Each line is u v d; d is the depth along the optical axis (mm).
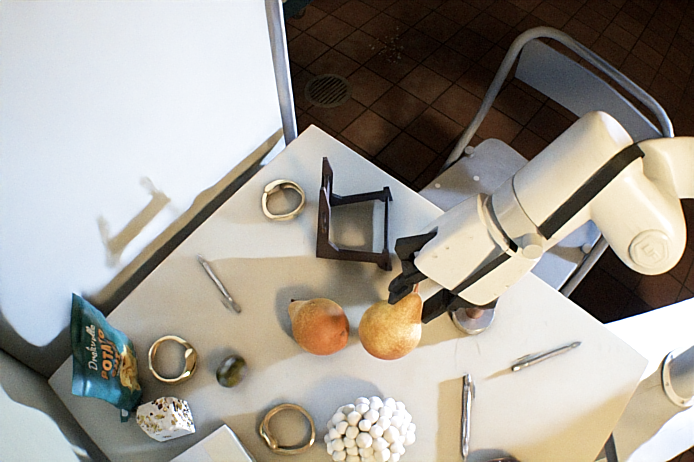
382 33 2084
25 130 492
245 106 797
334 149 874
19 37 412
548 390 676
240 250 786
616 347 701
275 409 657
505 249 485
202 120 737
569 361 695
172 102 665
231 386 655
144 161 689
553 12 2183
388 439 578
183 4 573
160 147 699
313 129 895
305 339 660
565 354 700
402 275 598
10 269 579
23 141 498
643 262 418
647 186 400
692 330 881
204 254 783
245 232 801
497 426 656
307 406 675
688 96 1957
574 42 944
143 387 684
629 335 886
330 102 1901
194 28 614
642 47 2098
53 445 533
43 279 644
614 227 422
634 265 430
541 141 1811
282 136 933
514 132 1830
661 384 835
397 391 683
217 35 654
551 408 664
